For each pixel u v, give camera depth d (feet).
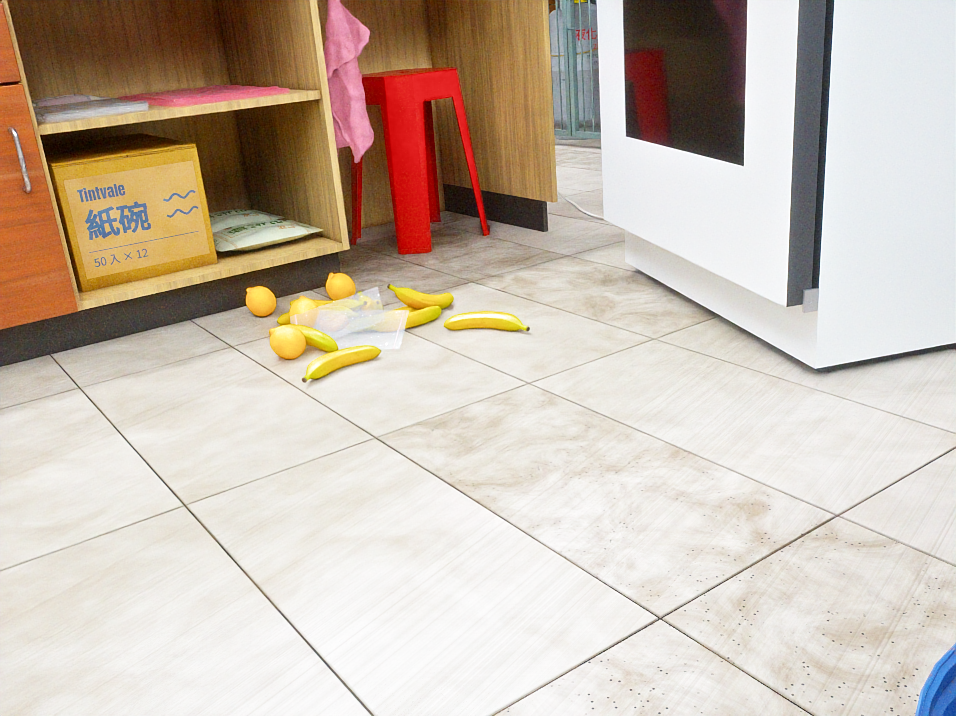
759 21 4.516
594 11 13.558
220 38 8.077
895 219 4.685
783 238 4.626
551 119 8.111
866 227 4.656
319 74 6.774
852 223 4.627
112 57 7.612
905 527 3.518
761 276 4.889
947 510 3.606
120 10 7.559
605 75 6.464
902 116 4.502
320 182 7.250
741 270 5.082
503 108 8.577
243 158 8.444
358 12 8.756
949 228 4.790
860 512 3.642
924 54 4.423
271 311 6.716
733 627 3.045
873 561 3.328
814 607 3.109
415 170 8.020
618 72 6.241
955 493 3.719
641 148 6.084
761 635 2.996
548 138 8.165
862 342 4.883
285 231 7.211
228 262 6.919
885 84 4.421
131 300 6.543
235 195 8.504
